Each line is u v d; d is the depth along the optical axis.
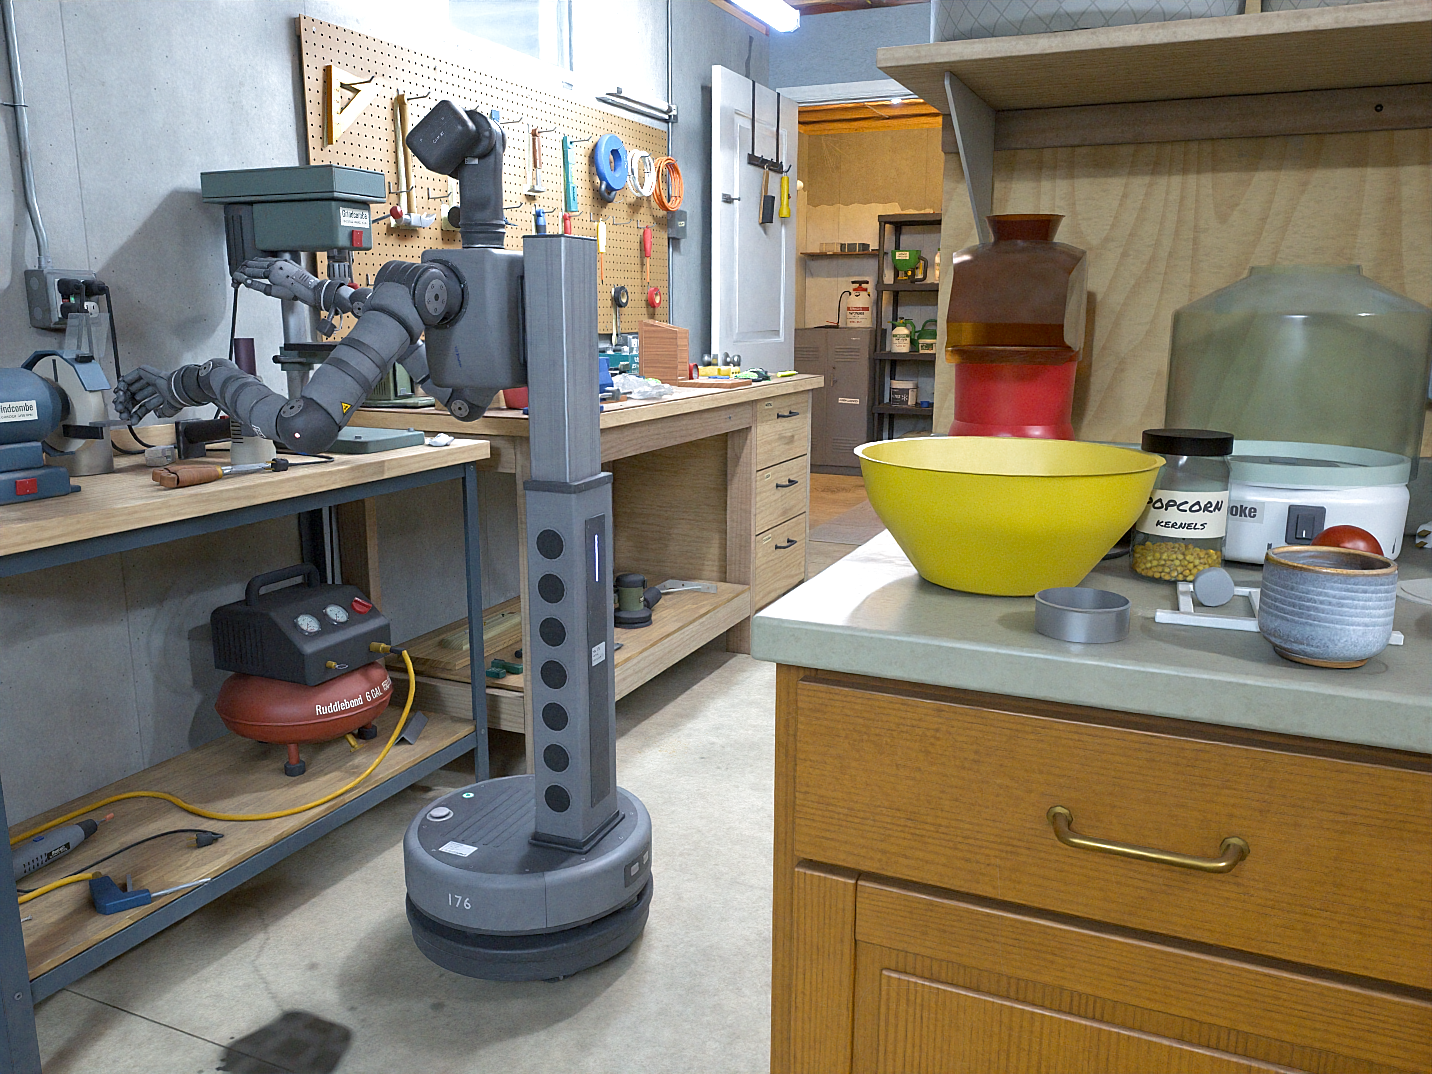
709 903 2.165
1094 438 1.324
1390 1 0.884
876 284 7.348
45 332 2.034
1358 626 0.728
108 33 2.095
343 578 2.787
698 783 2.710
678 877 2.263
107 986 1.893
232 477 1.903
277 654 2.210
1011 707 0.841
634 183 3.811
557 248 1.721
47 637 2.089
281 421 1.527
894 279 7.698
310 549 2.674
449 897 1.837
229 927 2.074
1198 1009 0.817
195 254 2.315
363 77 2.679
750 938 2.045
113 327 2.034
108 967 1.948
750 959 1.979
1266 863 0.778
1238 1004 0.805
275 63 2.462
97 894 1.766
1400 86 1.121
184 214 2.282
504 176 3.230
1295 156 1.187
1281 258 1.210
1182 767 0.789
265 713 2.203
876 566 1.045
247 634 2.234
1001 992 0.887
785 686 0.926
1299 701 0.726
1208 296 1.246
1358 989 0.770
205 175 2.261
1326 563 0.795
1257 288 1.224
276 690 2.232
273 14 2.445
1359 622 0.727
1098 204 1.274
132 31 2.140
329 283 2.068
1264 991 0.795
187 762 2.327
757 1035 1.772
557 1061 1.709
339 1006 1.842
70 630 2.131
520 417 2.449
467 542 2.492
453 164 1.770
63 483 1.704
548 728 1.885
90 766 2.195
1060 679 0.787
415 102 2.855
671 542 3.798
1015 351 1.144
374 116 2.724
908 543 0.948
